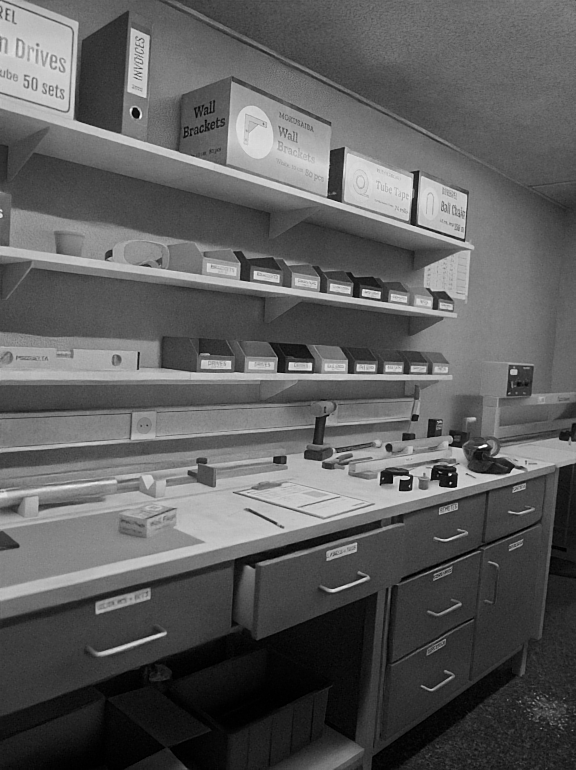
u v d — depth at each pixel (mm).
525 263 3698
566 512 4069
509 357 3656
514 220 3548
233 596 1348
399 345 2843
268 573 1284
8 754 1417
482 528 2090
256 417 2181
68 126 1385
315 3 1798
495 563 2129
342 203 2108
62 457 1734
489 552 2146
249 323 2184
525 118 2575
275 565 1296
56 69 1368
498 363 2991
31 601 980
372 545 1538
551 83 2222
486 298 3390
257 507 1577
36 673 1002
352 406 2559
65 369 1585
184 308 1982
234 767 1555
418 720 1971
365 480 1974
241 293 2109
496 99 2403
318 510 1567
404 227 2332
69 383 1710
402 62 2144
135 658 1138
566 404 4067
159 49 1828
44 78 1352
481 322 3374
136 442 1901
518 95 2349
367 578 1469
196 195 1974
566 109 2447
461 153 3055
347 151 2101
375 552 1550
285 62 2173
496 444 2550
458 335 3211
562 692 2422
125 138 1488
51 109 1370
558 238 4016
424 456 2268
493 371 3009
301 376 2093
